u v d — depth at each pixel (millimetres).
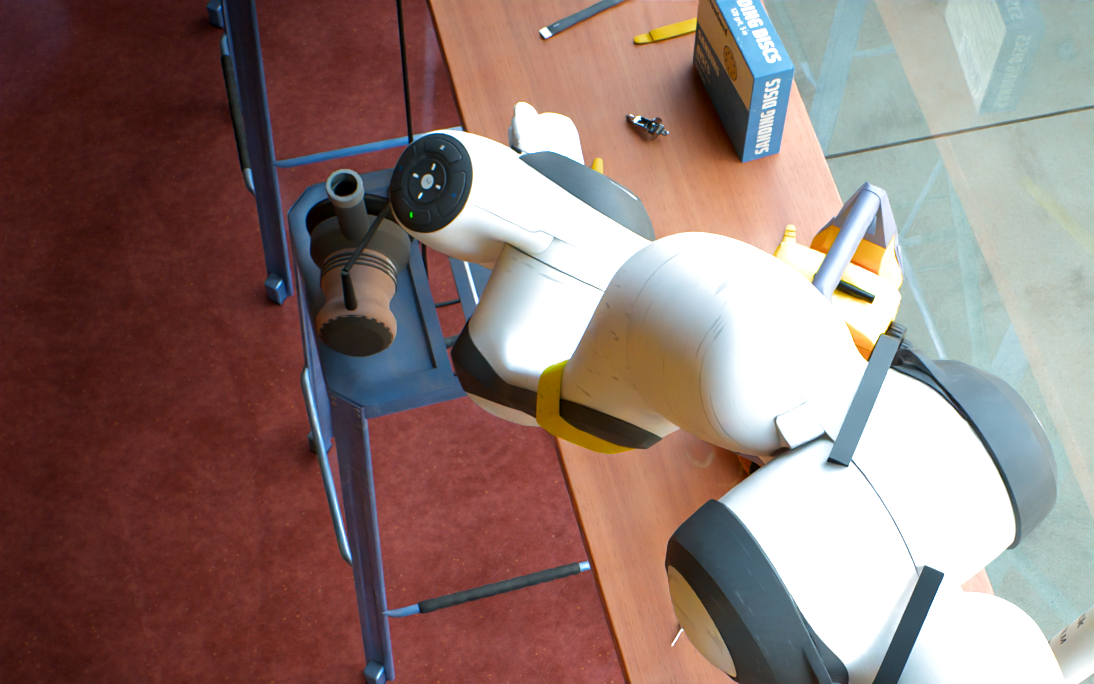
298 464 2644
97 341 2681
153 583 2538
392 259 1852
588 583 2629
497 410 1167
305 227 1944
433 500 2649
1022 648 856
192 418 2651
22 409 2619
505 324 1146
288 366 2707
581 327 1153
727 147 1686
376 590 2263
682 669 1469
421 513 2638
